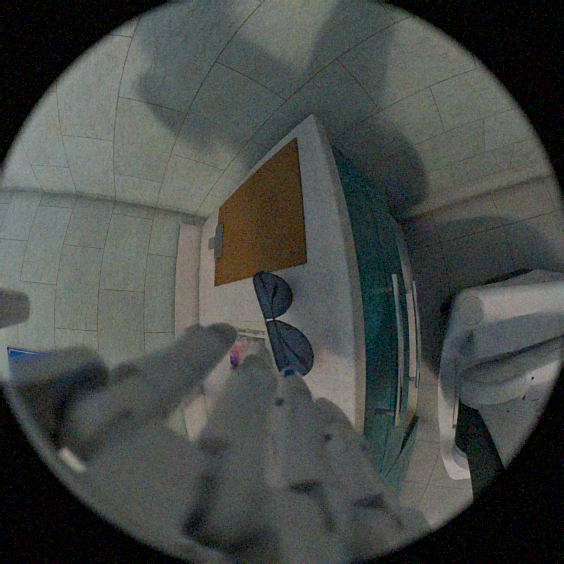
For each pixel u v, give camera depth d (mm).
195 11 69
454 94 155
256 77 208
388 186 518
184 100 229
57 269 323
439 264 612
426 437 504
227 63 174
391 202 611
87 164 284
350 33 114
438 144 304
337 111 280
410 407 531
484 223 450
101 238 430
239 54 160
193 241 624
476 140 237
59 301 318
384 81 191
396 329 237
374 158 405
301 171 262
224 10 78
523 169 221
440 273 607
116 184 398
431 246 641
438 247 616
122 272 467
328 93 240
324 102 261
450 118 217
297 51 160
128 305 465
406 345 384
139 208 523
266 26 114
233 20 98
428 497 337
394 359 314
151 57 123
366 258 285
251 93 241
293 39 138
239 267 379
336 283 206
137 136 275
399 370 222
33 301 253
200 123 291
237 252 392
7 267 185
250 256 349
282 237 281
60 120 133
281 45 149
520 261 328
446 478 331
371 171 458
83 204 388
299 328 243
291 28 118
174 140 319
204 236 610
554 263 193
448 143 288
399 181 485
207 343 56
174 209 597
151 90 185
